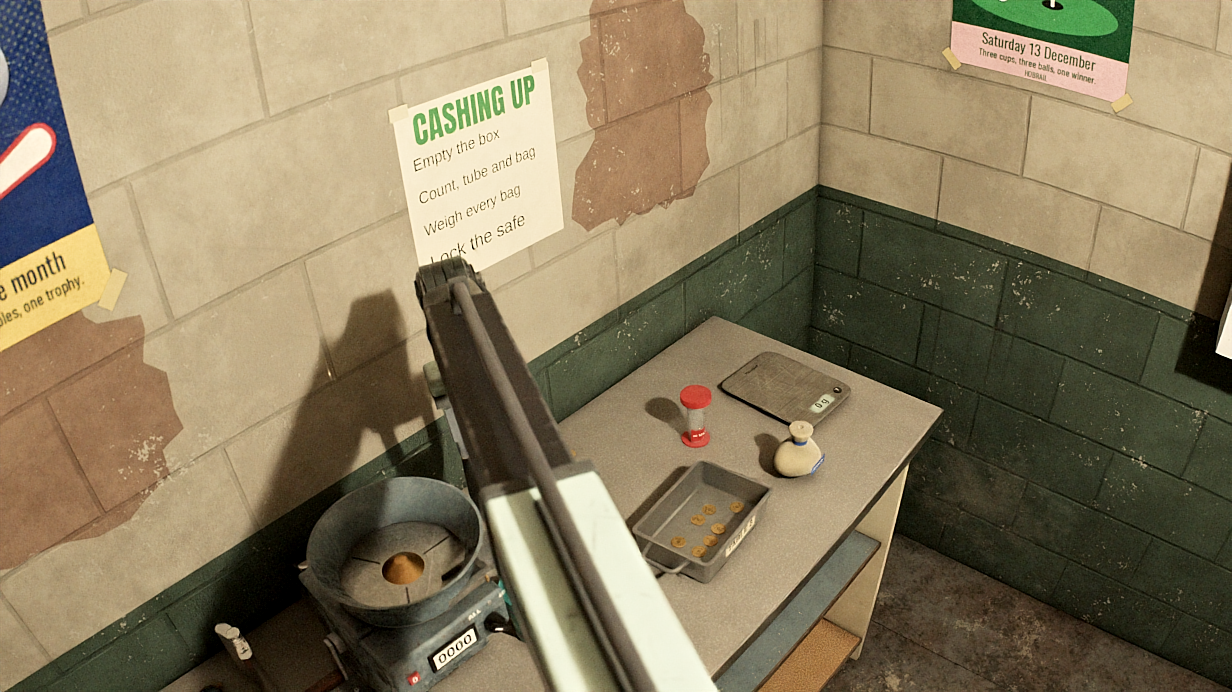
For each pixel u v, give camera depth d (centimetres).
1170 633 177.6
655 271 167.8
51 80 72.5
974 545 220.5
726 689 149.9
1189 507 162.5
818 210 211.9
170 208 89.9
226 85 89.9
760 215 191.2
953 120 172.2
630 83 143.2
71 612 93.1
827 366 169.6
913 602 217.3
